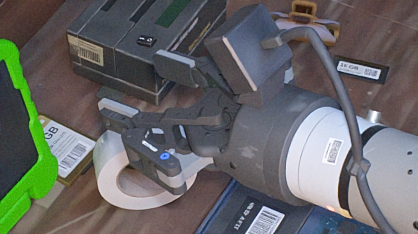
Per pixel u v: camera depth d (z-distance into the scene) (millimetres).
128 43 1400
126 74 1416
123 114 876
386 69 1456
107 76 1440
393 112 1413
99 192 1347
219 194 1340
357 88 1440
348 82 1447
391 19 1517
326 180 767
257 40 777
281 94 804
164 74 926
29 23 1498
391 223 745
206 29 1475
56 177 1347
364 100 1427
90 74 1453
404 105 1419
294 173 784
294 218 1289
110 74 1433
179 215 1322
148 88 1413
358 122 777
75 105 1437
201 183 1351
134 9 1438
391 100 1425
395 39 1493
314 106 793
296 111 787
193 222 1315
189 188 1347
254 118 798
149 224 1316
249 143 797
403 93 1432
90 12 1437
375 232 1280
